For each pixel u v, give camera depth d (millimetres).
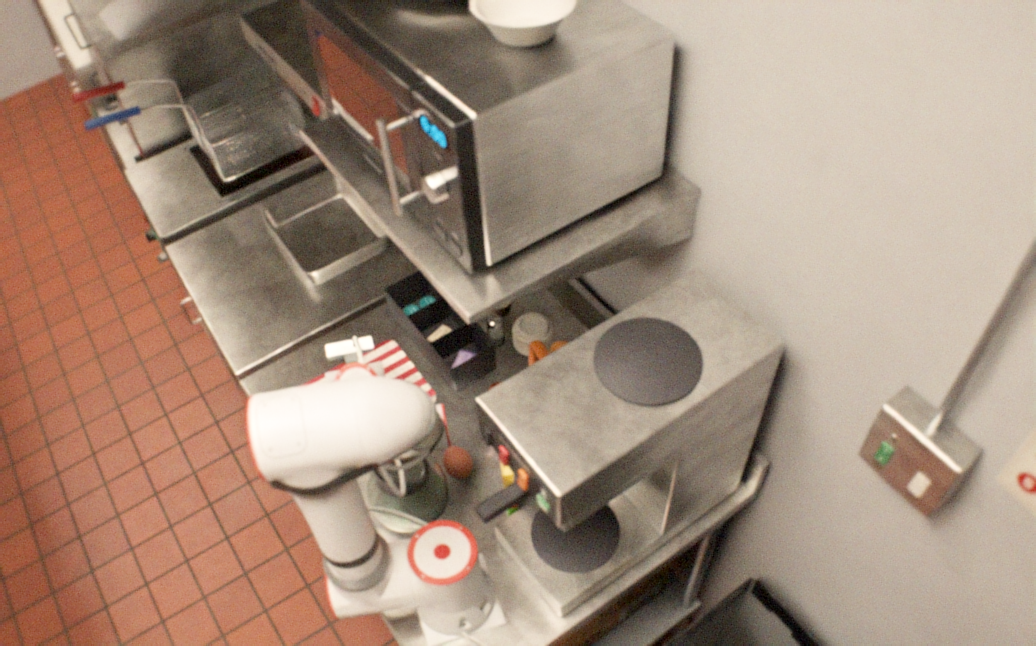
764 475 1594
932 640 1381
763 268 1332
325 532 1183
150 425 2915
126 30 2341
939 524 1233
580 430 1183
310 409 1034
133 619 2424
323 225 2253
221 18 2372
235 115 2379
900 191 1009
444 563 1333
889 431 1150
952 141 903
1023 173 839
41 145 4159
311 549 2570
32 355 3169
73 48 3027
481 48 1154
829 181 1111
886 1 886
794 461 1519
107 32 2349
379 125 1138
